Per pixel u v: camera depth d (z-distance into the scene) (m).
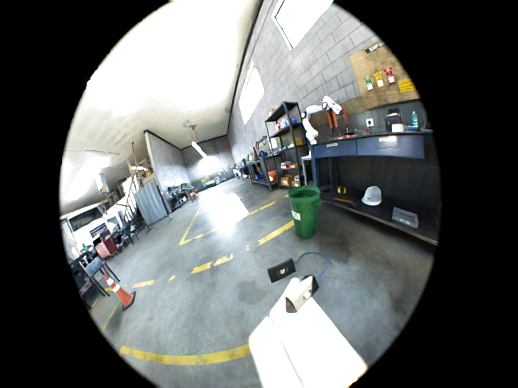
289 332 0.328
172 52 0.963
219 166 10.641
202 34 0.861
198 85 2.709
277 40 0.871
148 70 0.996
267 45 1.109
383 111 0.355
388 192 0.575
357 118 0.690
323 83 0.843
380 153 0.353
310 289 0.482
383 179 0.615
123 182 4.058
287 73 1.252
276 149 2.853
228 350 0.285
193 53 1.315
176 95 2.643
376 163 0.661
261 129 3.197
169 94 2.382
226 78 2.864
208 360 0.217
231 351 0.279
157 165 4.358
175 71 1.601
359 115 0.647
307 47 0.631
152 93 1.819
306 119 1.292
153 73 1.195
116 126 1.640
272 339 0.318
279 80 1.517
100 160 1.813
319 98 1.046
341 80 0.602
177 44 0.820
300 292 0.468
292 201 0.938
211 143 9.789
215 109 4.944
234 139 7.503
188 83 2.351
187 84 2.344
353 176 1.049
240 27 0.913
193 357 0.215
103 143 1.485
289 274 0.689
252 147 4.601
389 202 0.501
